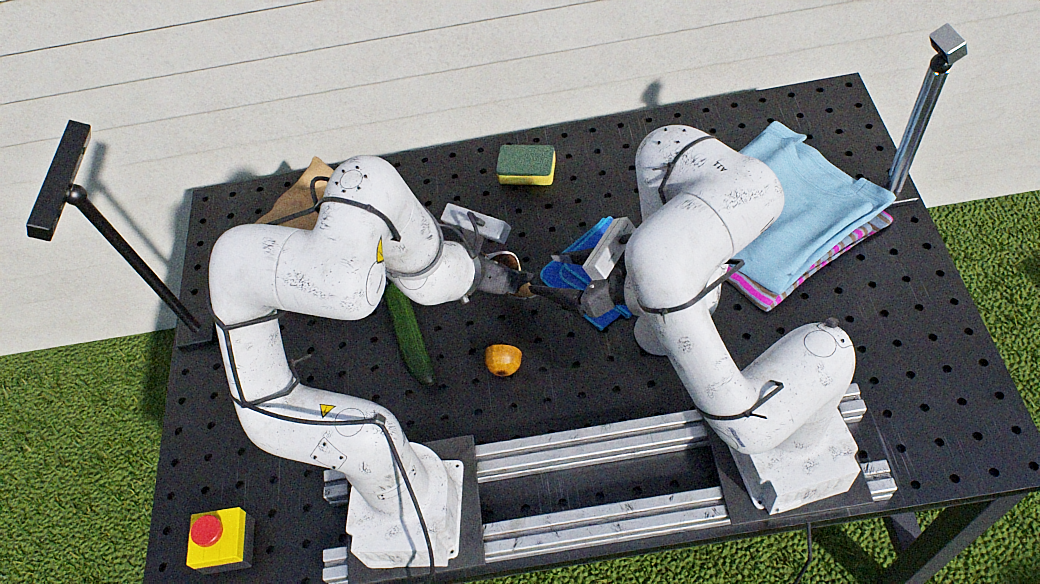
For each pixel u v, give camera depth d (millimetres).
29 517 2010
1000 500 1137
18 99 1544
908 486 1082
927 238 1279
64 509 2004
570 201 1404
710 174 793
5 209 1788
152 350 2230
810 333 857
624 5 1522
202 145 1692
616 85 1686
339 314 770
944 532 1316
